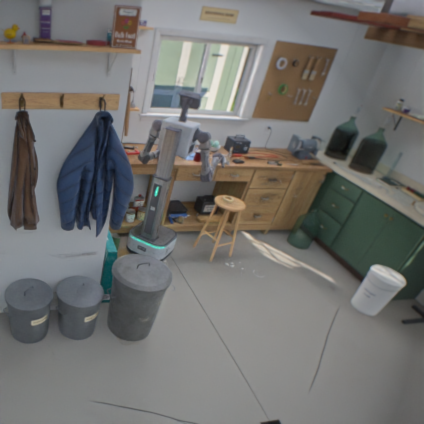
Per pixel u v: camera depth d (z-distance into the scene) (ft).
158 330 9.744
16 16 5.573
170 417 7.723
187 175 11.824
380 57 11.605
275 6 10.333
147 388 8.291
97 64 6.213
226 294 11.039
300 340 9.621
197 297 10.873
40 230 8.416
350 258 11.930
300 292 11.271
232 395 8.198
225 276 11.758
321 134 13.459
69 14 5.643
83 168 6.862
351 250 11.869
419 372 8.802
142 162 11.023
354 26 10.861
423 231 9.360
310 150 12.546
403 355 9.267
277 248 13.280
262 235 13.977
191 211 14.115
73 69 6.224
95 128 6.563
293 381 8.539
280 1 10.245
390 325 10.204
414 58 10.500
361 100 12.647
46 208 8.049
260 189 12.519
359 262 11.587
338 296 11.193
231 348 9.325
